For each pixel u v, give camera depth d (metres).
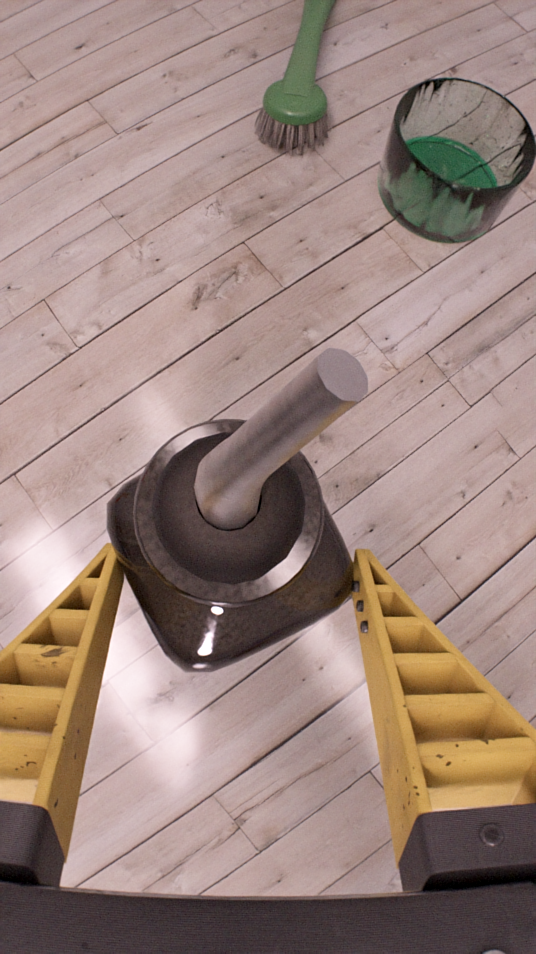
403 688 0.148
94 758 0.333
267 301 0.394
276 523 0.100
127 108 0.423
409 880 0.108
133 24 0.443
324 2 0.419
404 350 0.391
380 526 0.367
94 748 0.334
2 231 0.398
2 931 0.080
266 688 0.345
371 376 0.387
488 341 0.395
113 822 0.325
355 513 0.368
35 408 0.373
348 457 0.375
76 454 0.369
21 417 0.372
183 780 0.332
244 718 0.341
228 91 0.430
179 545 0.100
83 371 0.380
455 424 0.382
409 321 0.396
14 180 0.407
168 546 0.103
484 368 0.391
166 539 0.102
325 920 0.084
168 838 0.325
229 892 0.319
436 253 0.407
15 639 0.144
